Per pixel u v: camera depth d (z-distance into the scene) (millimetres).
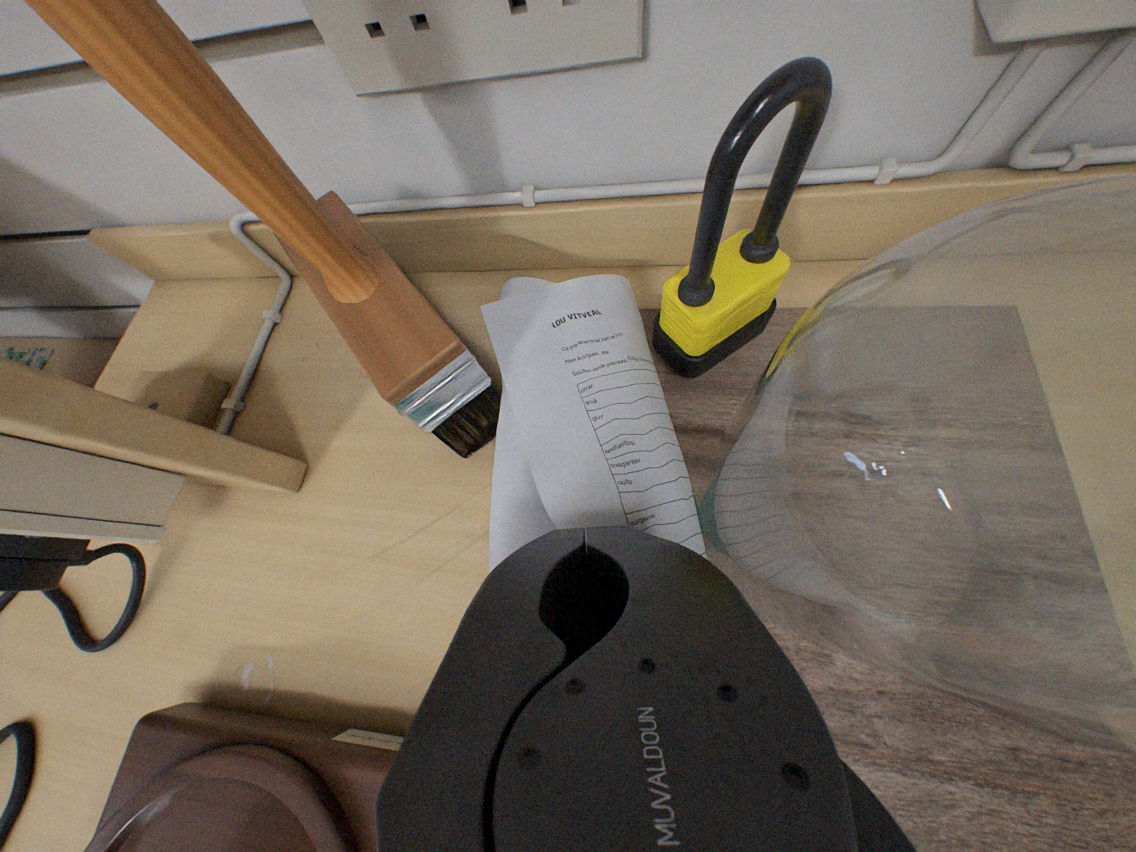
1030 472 191
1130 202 198
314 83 206
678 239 252
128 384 327
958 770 159
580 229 253
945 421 206
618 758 52
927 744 164
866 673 175
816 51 170
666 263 272
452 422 208
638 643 72
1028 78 170
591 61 175
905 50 166
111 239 320
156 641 242
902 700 170
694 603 82
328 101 213
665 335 215
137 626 248
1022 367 208
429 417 191
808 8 158
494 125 215
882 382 218
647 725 56
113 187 289
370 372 169
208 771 176
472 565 225
